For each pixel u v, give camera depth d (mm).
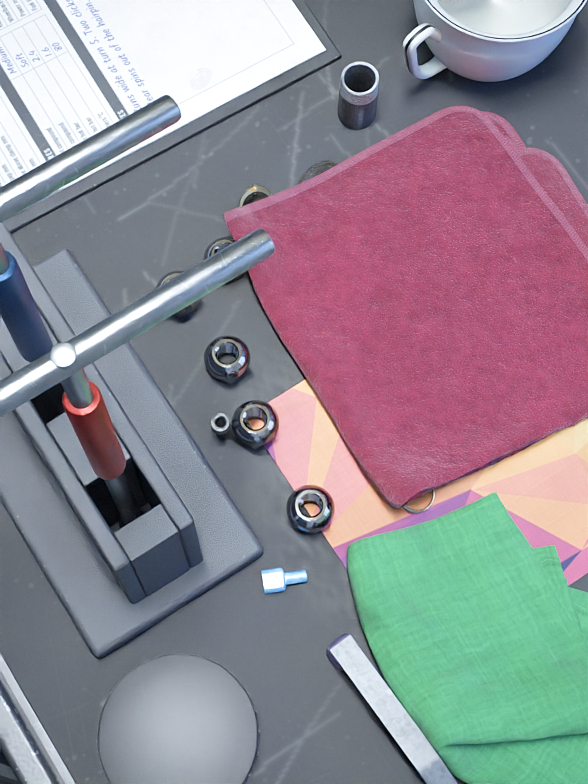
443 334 758
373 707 682
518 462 745
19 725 677
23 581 725
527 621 702
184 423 753
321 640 717
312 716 705
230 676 697
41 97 808
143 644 715
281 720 704
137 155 799
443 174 790
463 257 773
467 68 782
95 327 470
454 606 704
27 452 734
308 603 723
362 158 798
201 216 791
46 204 789
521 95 817
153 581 688
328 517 718
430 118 808
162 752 685
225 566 716
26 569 727
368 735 702
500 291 766
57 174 488
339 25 831
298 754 699
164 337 768
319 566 729
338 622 720
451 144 799
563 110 814
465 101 815
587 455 747
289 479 741
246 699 693
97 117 805
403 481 715
